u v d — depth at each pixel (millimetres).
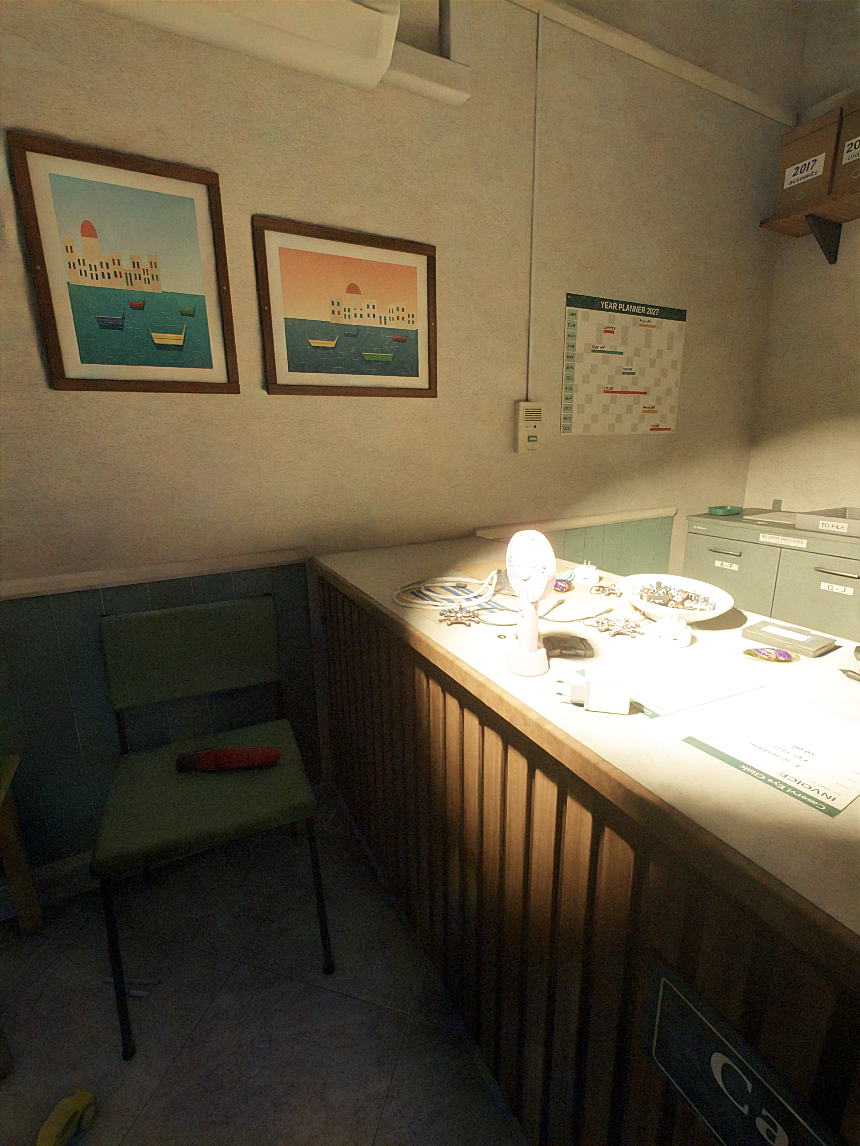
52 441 1243
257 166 1322
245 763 1229
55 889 1444
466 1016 1014
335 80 1355
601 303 1918
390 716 1190
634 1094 605
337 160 1406
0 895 1382
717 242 2137
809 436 2304
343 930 1354
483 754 842
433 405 1691
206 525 1444
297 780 1207
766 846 439
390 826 1282
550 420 1927
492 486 1867
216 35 1198
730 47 1956
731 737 594
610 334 1969
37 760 1364
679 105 1901
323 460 1559
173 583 1429
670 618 917
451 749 921
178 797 1157
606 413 2042
